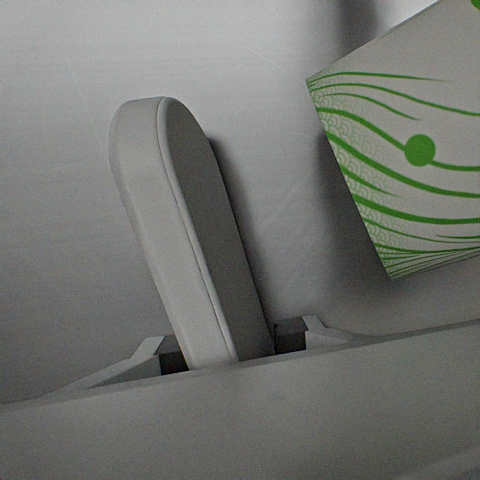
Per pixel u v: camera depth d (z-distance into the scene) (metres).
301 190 0.108
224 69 0.096
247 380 0.054
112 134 0.065
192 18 0.091
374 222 0.062
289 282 0.115
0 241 0.095
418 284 0.126
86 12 0.086
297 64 0.099
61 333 0.104
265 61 0.097
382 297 0.124
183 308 0.073
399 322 0.128
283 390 0.051
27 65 0.086
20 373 0.104
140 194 0.066
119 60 0.090
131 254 0.102
